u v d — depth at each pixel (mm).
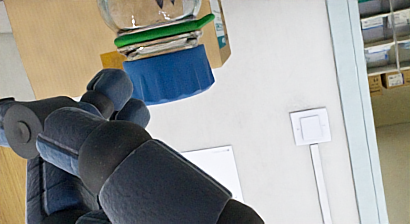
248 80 909
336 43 836
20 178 838
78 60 539
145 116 175
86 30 527
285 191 959
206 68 214
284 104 905
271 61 887
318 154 905
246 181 975
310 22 848
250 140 945
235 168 967
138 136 103
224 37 621
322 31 847
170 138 992
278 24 863
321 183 921
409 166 3694
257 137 940
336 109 882
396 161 3864
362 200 910
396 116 4937
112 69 162
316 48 859
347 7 814
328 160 916
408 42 4373
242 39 889
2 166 795
